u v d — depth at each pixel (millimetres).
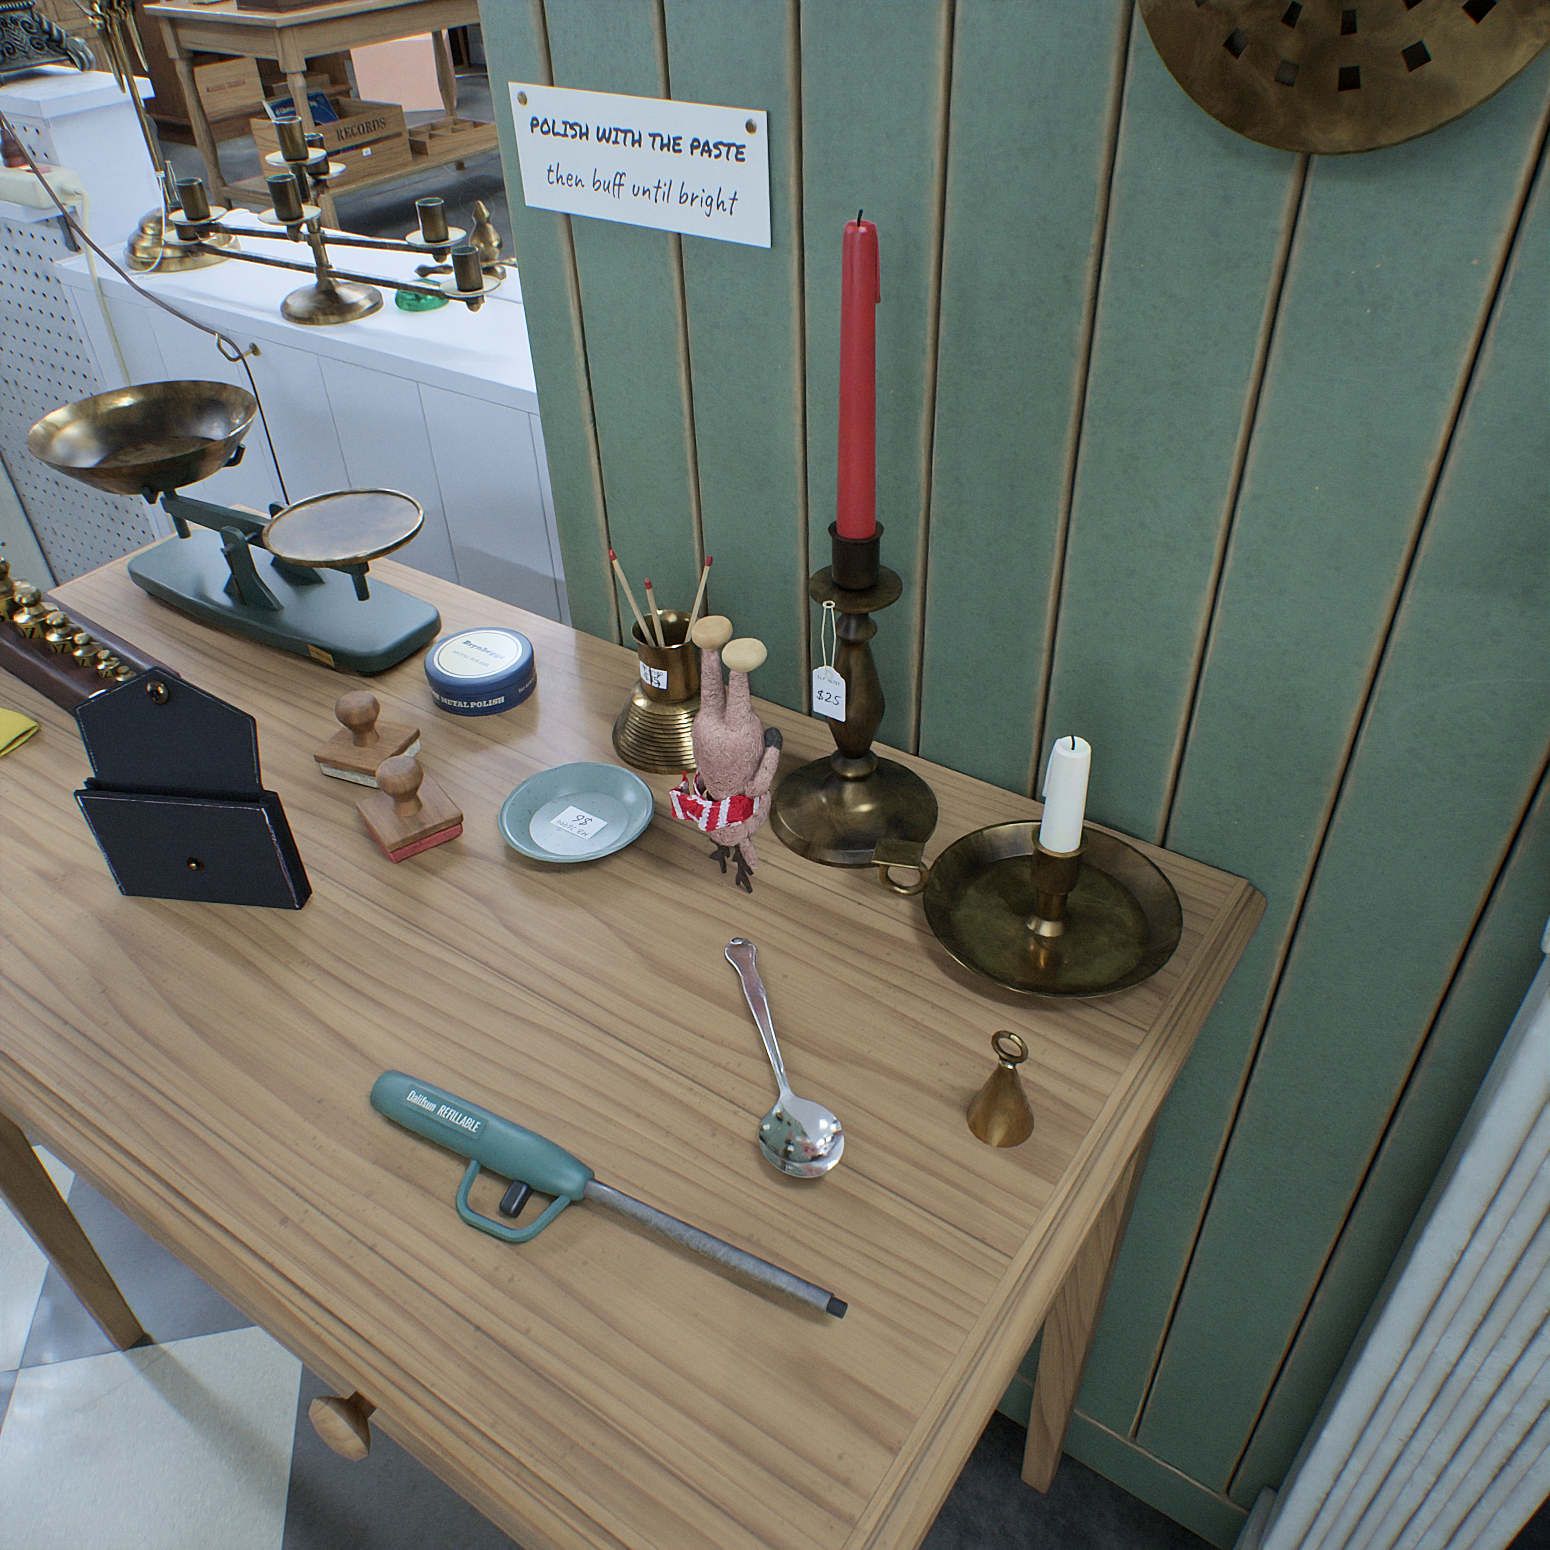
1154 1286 1051
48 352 1714
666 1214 583
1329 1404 920
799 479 811
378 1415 667
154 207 1563
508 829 804
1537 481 568
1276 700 700
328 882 793
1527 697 621
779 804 824
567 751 893
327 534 930
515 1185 603
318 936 757
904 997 706
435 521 1326
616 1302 570
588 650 994
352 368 1268
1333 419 603
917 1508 506
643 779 865
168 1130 650
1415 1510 886
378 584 1033
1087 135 599
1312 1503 952
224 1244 604
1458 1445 824
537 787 841
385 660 960
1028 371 680
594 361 856
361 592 972
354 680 971
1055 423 687
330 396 1314
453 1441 531
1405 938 734
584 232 802
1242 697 711
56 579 2105
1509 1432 791
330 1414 599
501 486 1234
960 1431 529
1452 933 714
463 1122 618
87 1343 1403
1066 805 679
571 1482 511
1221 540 671
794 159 694
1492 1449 808
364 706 849
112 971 739
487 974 729
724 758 697
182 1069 681
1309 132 504
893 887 759
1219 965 726
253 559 1072
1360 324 575
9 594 983
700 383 814
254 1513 1261
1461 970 727
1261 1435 1076
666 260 777
